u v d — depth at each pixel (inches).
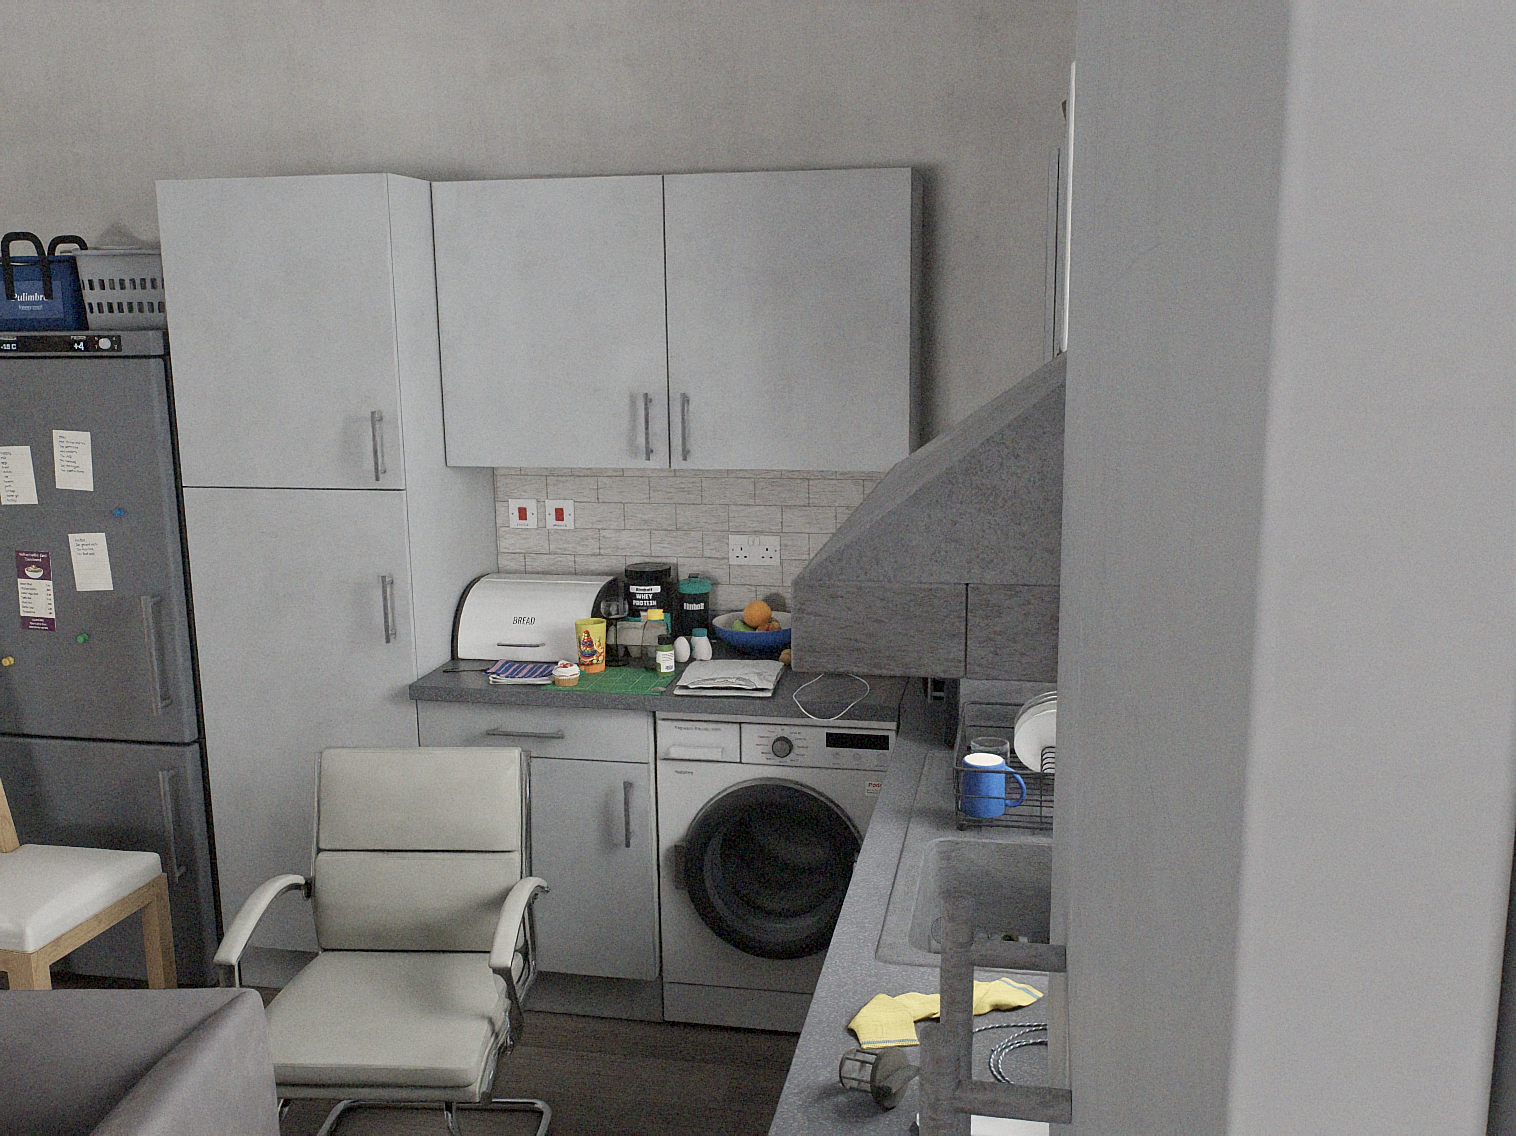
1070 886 17.86
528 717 133.75
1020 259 138.94
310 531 134.54
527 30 144.20
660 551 151.67
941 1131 15.80
